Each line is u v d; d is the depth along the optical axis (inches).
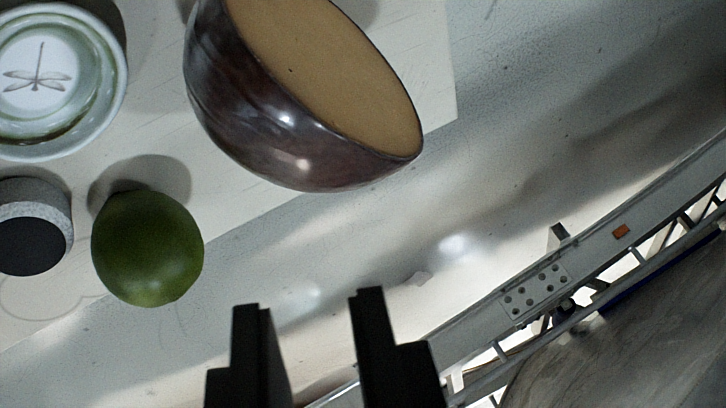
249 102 8.59
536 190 102.50
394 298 108.99
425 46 14.99
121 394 92.36
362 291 4.56
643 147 110.59
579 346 87.89
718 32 91.08
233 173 15.37
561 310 95.52
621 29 78.03
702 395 57.39
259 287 86.36
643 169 118.72
